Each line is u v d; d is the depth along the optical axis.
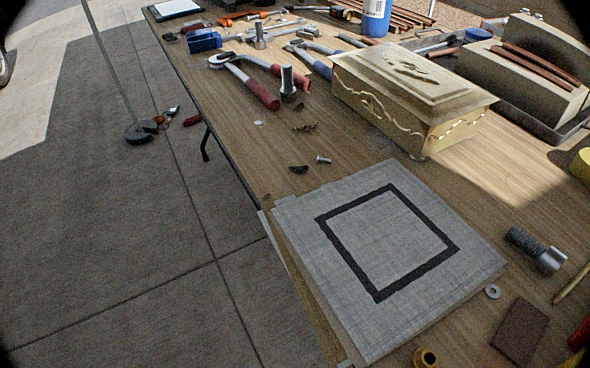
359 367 0.236
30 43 3.528
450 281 0.281
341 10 0.811
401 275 0.288
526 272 0.286
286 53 0.673
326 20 0.832
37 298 1.035
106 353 0.906
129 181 1.464
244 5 0.986
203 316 0.995
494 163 0.400
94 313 1.003
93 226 1.275
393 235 0.320
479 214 0.341
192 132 1.725
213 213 1.303
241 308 1.011
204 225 1.260
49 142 1.753
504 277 0.285
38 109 2.081
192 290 1.061
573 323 0.243
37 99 2.207
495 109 0.491
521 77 0.452
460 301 0.268
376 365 0.239
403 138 0.408
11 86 2.508
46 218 1.316
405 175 0.383
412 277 0.286
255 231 1.228
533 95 0.446
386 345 0.245
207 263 1.140
